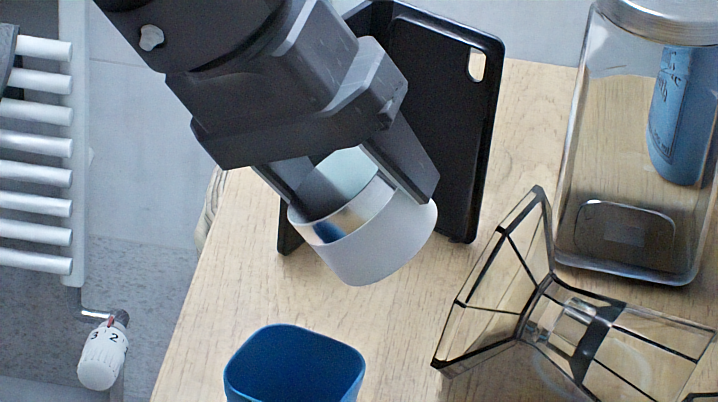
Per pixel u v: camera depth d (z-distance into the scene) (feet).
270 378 3.114
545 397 3.482
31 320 7.563
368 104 2.819
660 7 3.482
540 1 6.424
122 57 6.786
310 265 3.760
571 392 3.502
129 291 7.407
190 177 7.050
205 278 3.691
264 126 2.898
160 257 7.288
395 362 3.527
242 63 2.793
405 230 2.978
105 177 7.105
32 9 6.723
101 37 6.750
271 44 2.784
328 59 2.828
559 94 4.423
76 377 7.706
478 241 3.885
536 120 4.314
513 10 6.458
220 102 2.900
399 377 3.491
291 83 2.797
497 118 4.305
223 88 2.869
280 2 2.752
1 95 6.506
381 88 2.833
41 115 6.622
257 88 2.837
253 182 3.991
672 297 3.784
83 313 7.240
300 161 3.117
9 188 7.197
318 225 2.955
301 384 3.117
